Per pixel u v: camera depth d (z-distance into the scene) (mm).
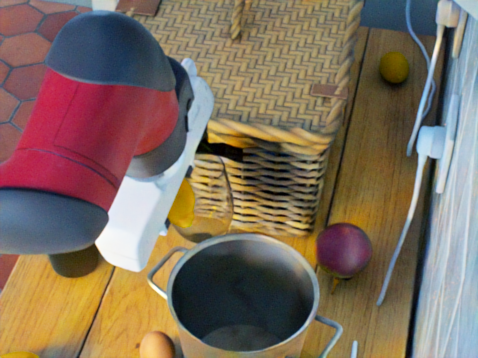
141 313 1336
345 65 1360
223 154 1537
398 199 1492
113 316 1332
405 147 1572
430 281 1147
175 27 1425
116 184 770
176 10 1454
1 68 2956
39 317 1329
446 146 1117
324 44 1402
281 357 1147
